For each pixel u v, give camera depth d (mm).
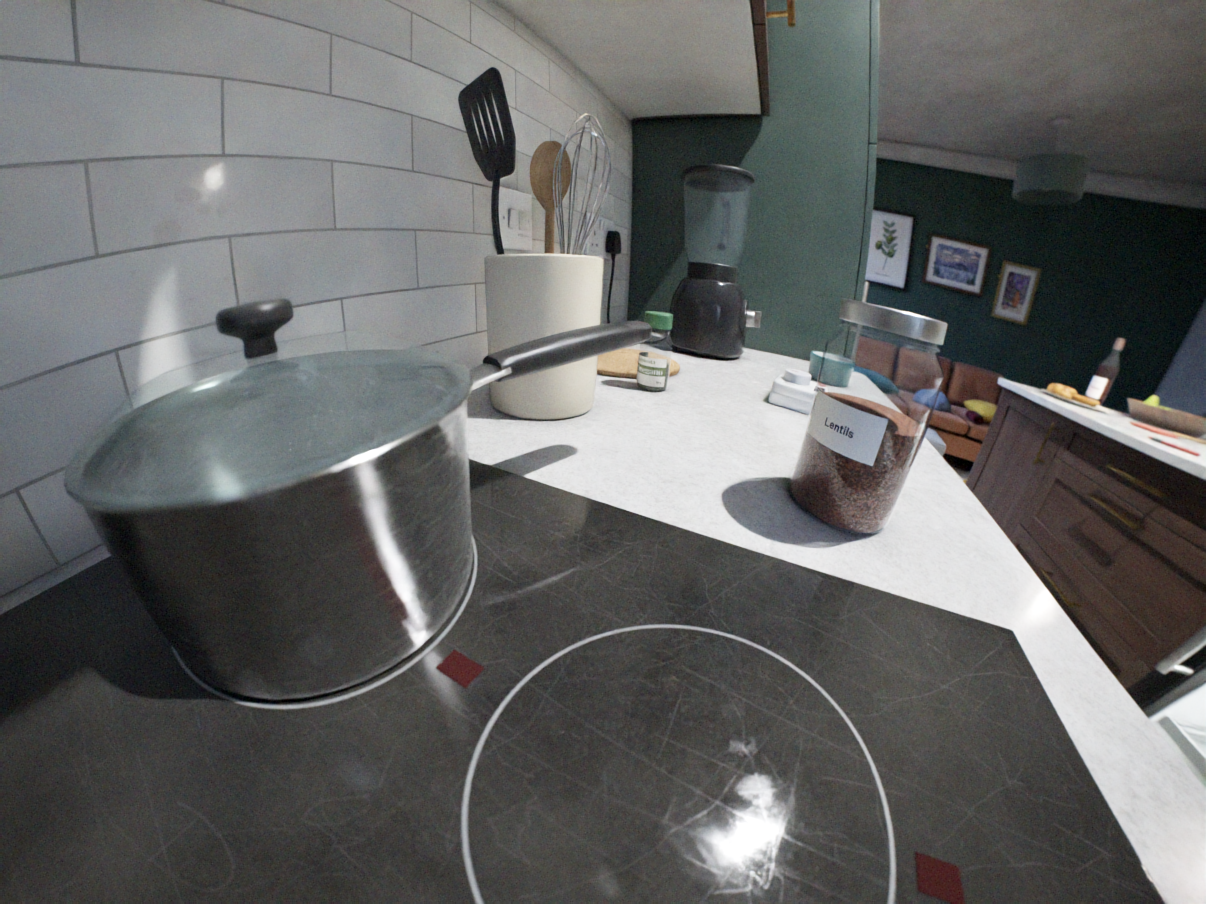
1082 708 65
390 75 283
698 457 320
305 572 103
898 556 183
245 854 71
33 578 158
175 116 165
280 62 202
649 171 791
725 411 425
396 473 116
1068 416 594
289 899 62
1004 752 65
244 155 217
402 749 112
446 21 299
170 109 160
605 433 367
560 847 83
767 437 357
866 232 564
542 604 176
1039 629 105
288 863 72
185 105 166
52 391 158
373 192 324
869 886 51
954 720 84
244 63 182
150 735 97
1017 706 76
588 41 427
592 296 355
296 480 90
